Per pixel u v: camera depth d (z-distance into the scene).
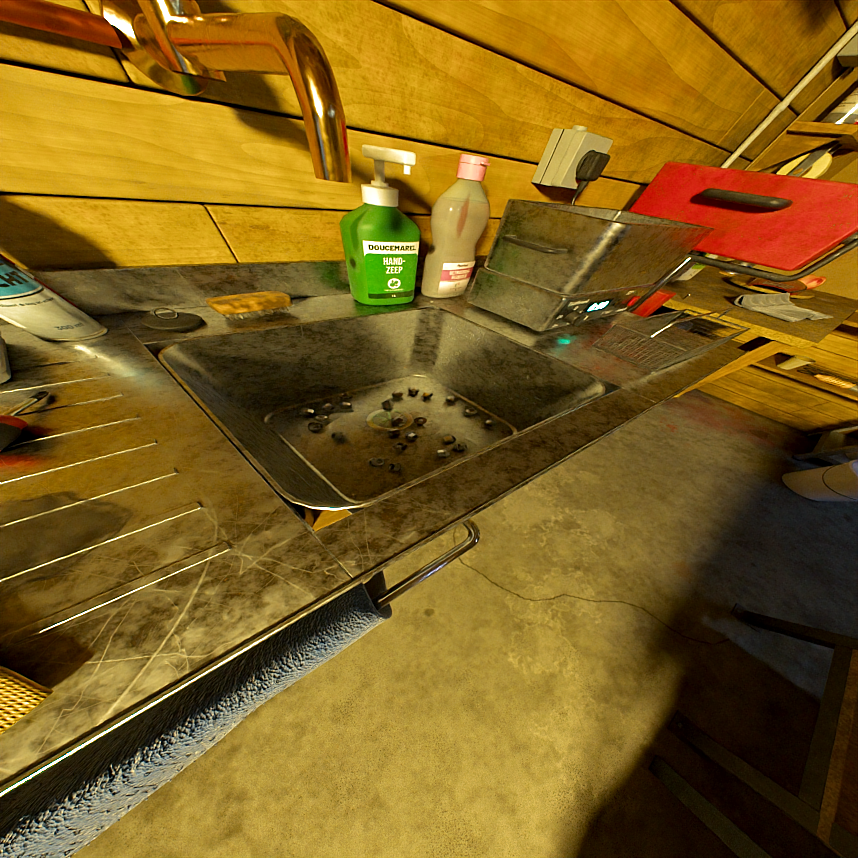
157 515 0.173
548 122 0.380
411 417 0.540
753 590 0.918
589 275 0.335
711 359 0.448
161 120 0.233
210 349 0.338
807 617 0.876
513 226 0.340
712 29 0.370
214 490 0.189
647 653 0.757
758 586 0.930
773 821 0.574
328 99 0.145
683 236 0.355
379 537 0.179
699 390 1.845
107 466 0.192
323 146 0.161
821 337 0.738
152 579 0.148
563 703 0.665
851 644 0.652
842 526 1.158
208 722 0.155
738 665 0.762
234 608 0.144
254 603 0.147
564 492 1.113
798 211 0.427
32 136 0.212
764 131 0.611
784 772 0.626
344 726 0.597
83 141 0.225
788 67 0.483
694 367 0.419
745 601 0.889
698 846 0.541
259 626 0.140
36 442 0.199
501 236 0.358
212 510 0.179
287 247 0.370
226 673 0.182
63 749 0.107
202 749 0.160
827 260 0.461
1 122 0.202
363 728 0.598
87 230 0.270
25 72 0.190
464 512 0.200
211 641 0.134
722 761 0.571
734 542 1.040
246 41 0.142
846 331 1.256
